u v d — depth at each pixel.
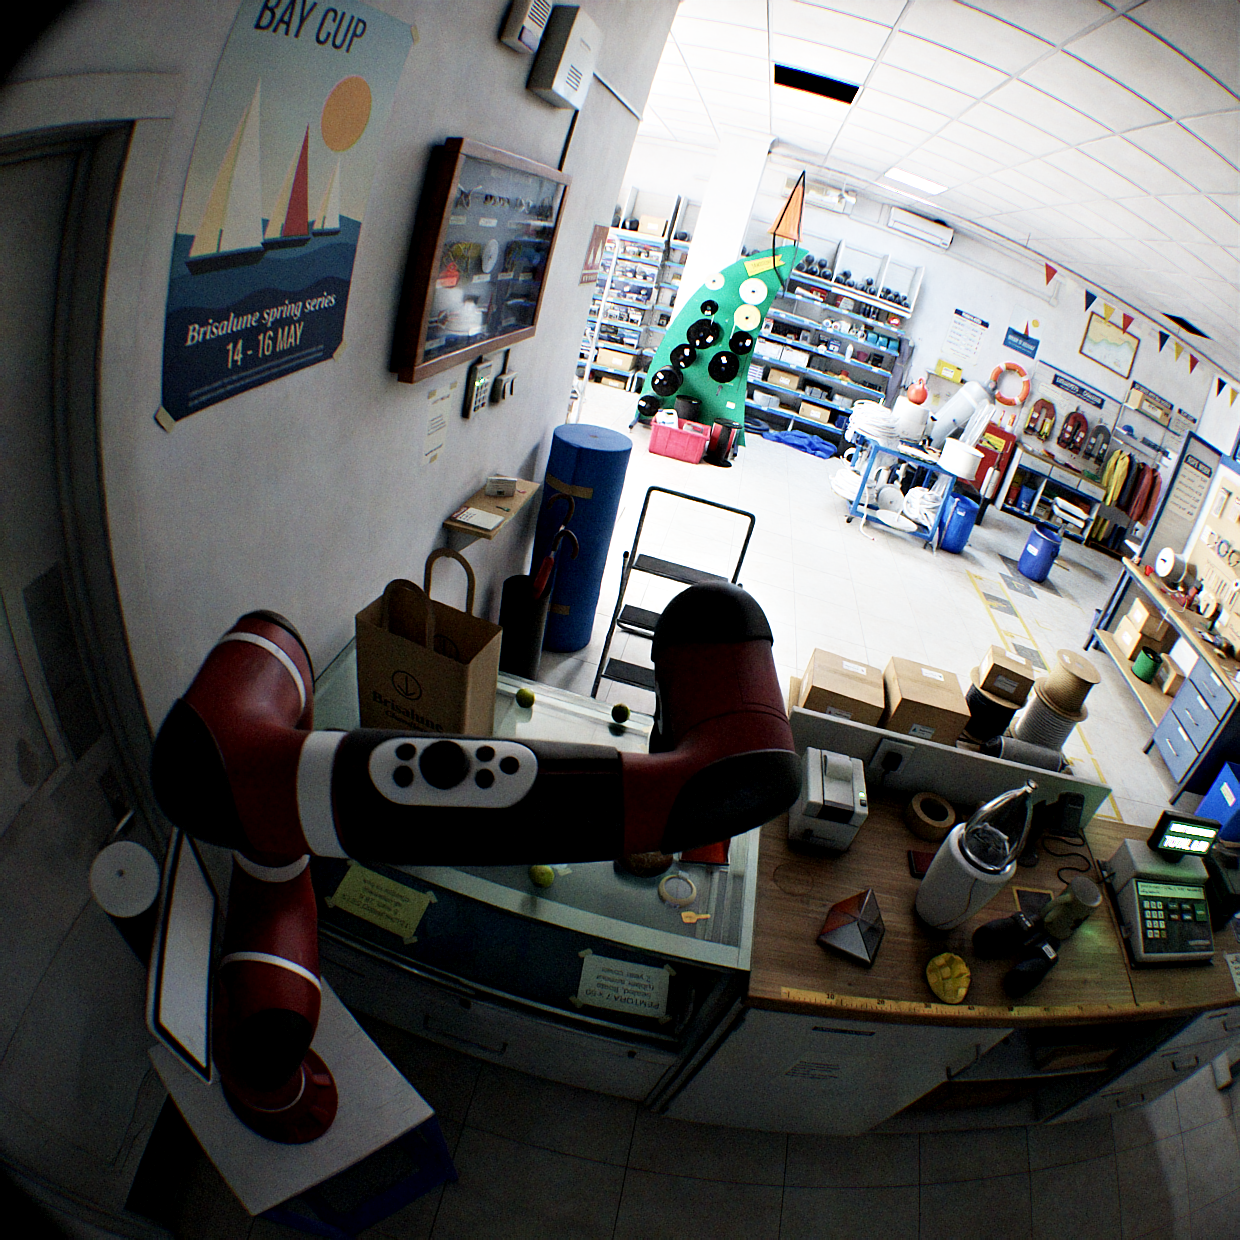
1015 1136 1.517
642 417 6.734
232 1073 0.507
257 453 0.953
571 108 1.537
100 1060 0.630
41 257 0.370
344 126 0.757
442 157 1.084
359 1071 0.783
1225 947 1.215
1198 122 1.304
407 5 0.678
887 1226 1.236
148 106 0.342
